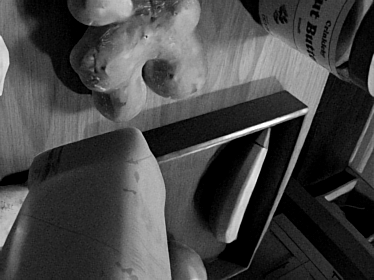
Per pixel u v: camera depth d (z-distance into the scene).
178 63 0.266
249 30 0.328
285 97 0.381
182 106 0.345
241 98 0.371
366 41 0.224
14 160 0.305
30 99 0.282
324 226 1.475
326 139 2.075
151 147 0.326
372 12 0.222
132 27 0.240
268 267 1.807
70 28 0.264
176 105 0.341
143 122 0.337
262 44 0.343
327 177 2.353
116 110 0.270
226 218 0.411
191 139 0.333
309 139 1.989
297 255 1.848
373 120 2.160
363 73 0.236
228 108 0.367
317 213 1.532
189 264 0.398
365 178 2.290
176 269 0.394
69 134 0.313
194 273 0.394
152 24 0.241
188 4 0.244
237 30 0.323
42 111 0.291
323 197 2.174
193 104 0.349
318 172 2.252
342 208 2.478
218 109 0.366
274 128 0.411
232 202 0.398
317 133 1.994
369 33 0.223
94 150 0.053
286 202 1.637
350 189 2.355
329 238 1.429
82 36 0.271
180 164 0.379
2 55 0.221
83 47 0.241
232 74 0.348
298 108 0.366
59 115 0.299
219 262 0.523
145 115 0.333
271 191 0.437
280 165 0.415
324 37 0.253
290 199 1.610
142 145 0.053
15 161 0.306
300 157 2.049
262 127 0.349
